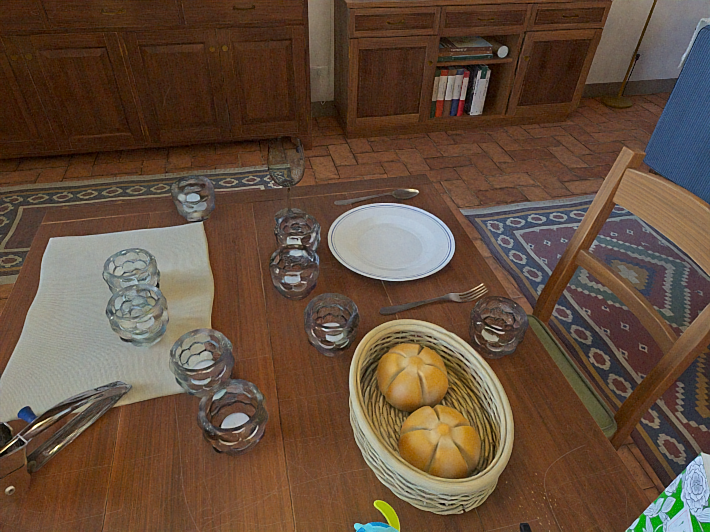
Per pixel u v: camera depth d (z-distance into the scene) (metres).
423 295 0.903
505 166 2.880
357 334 0.826
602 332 1.874
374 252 0.990
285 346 0.802
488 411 0.705
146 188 2.587
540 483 0.636
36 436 0.661
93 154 2.872
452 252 0.965
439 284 0.927
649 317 1.014
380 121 3.022
